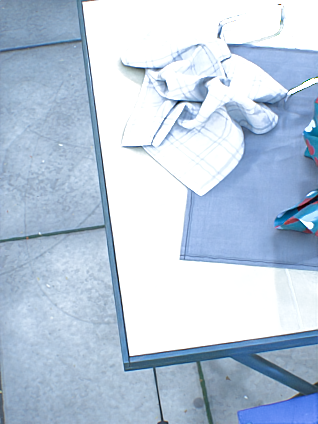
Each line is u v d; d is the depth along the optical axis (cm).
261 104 113.4
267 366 111.5
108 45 120.6
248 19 123.2
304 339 94.4
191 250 100.7
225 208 104.0
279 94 111.9
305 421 114.6
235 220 103.0
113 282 98.5
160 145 109.8
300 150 109.0
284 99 111.7
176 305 96.7
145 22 123.2
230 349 93.6
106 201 105.0
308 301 96.6
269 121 109.1
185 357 93.6
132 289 97.9
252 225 102.6
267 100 112.2
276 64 117.8
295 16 123.5
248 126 110.9
